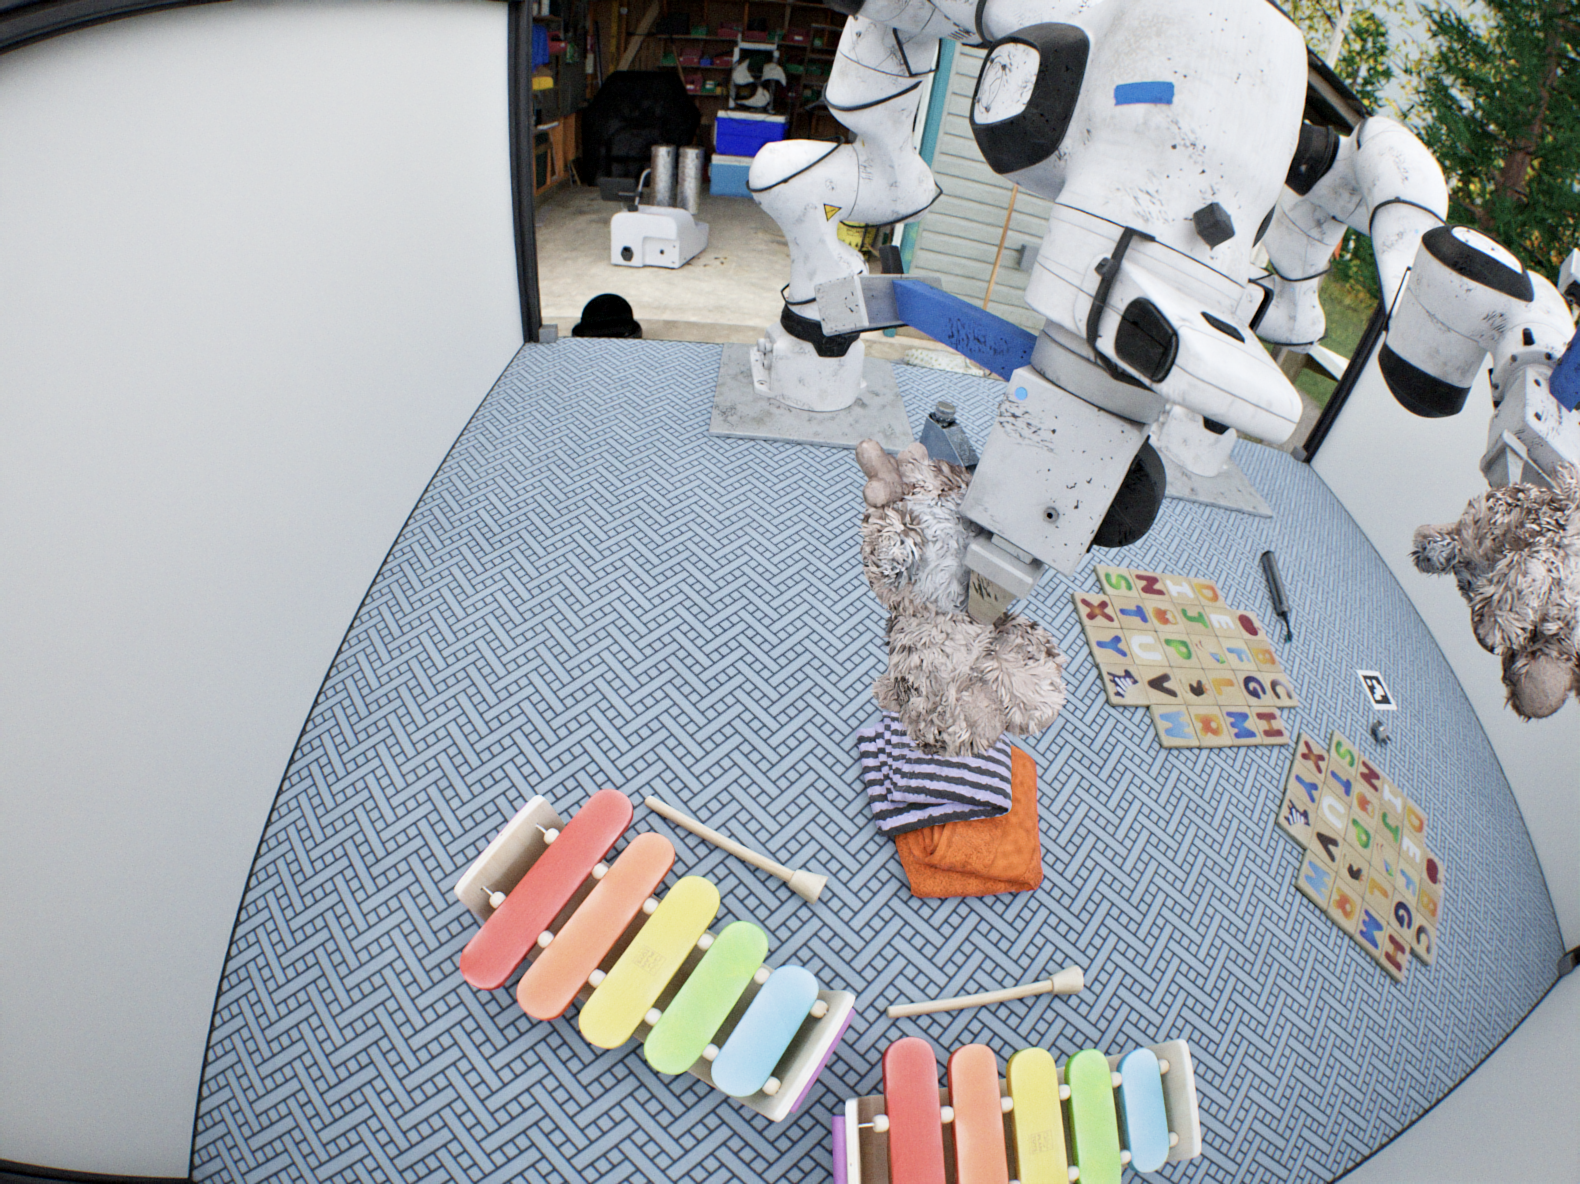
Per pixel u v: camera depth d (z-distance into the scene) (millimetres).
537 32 3003
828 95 600
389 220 526
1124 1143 289
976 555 278
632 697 574
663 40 4649
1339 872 476
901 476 326
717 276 3517
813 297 815
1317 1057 345
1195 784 560
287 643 471
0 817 147
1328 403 1065
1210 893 476
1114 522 255
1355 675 698
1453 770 582
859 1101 336
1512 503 169
